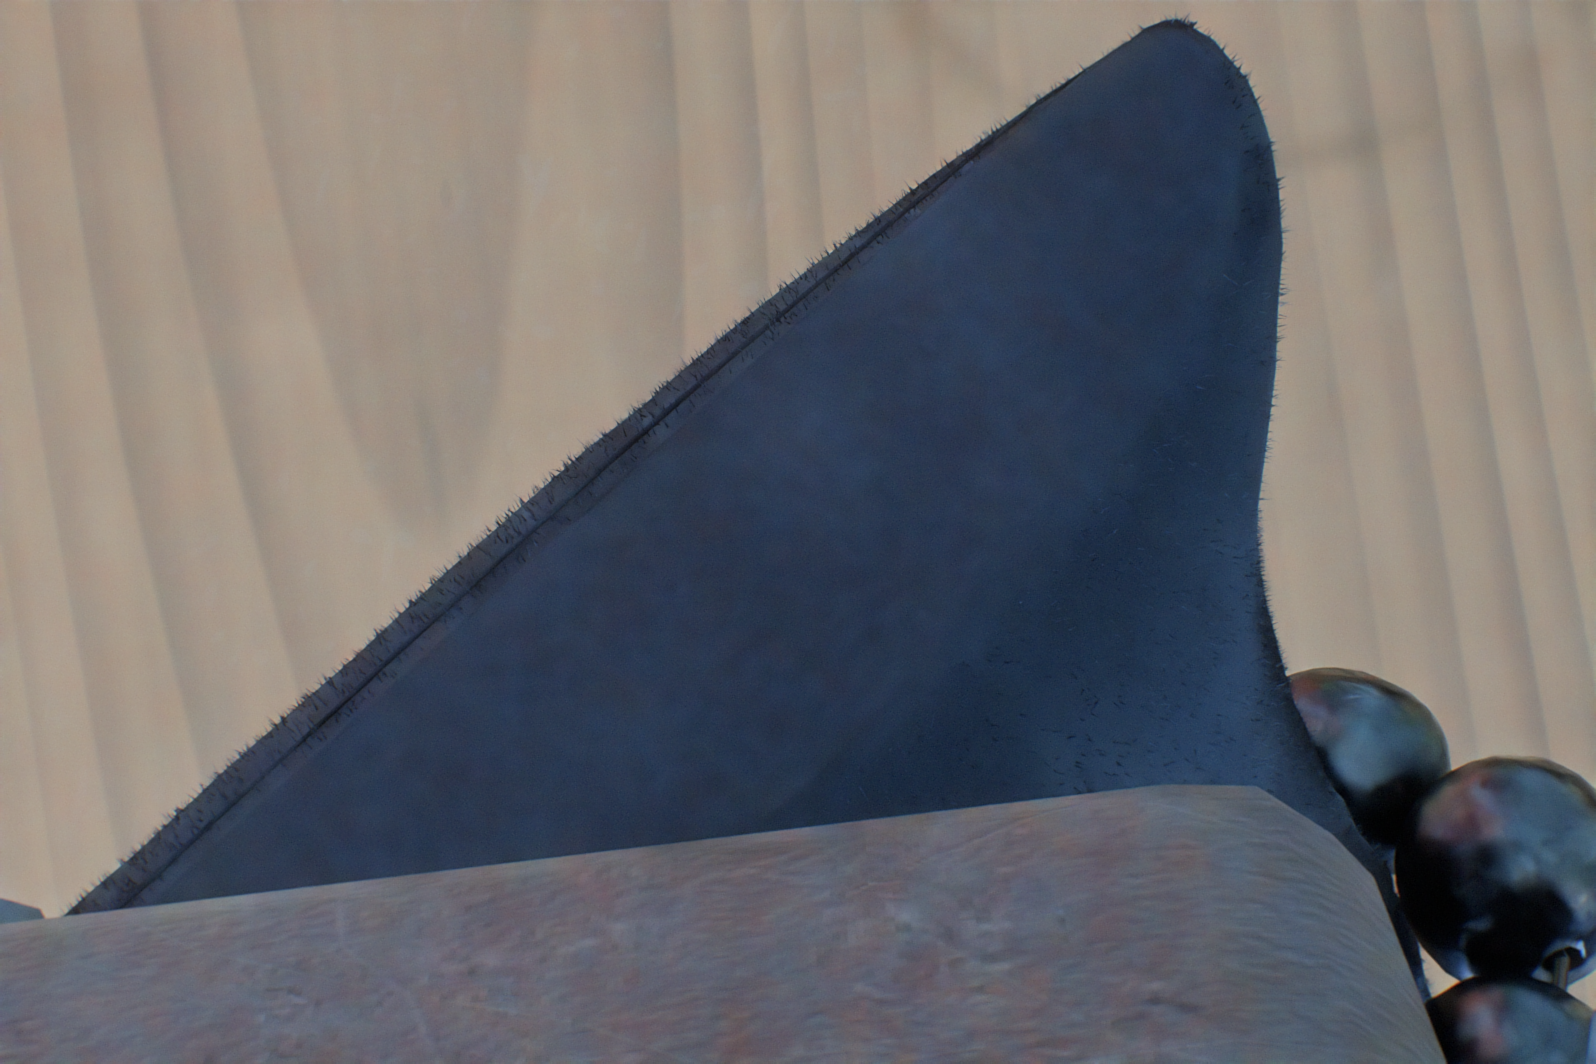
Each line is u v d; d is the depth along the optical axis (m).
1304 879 0.063
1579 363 0.304
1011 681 0.116
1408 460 0.304
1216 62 0.124
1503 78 0.307
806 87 0.312
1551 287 0.305
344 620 0.311
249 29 0.316
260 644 0.311
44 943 0.066
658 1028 0.060
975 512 0.116
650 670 0.115
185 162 0.316
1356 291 0.306
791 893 0.064
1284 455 0.305
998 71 0.310
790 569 0.116
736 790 0.113
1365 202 0.307
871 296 0.121
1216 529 0.122
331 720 0.117
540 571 0.118
